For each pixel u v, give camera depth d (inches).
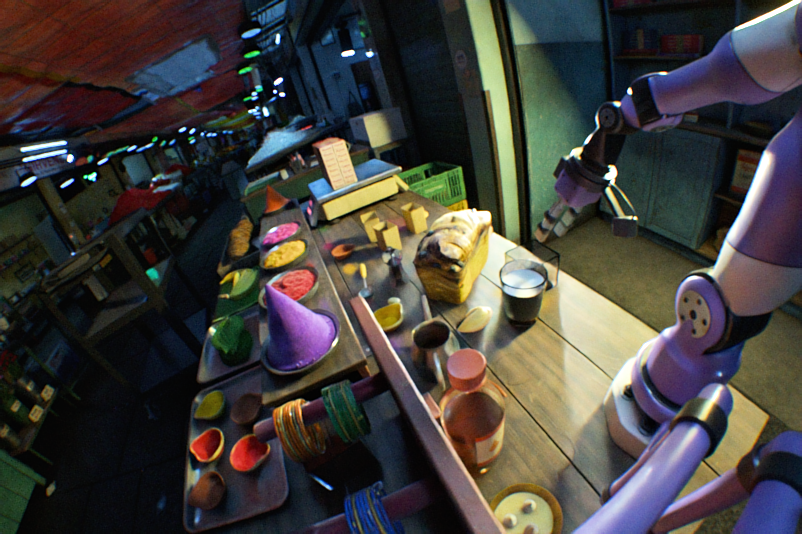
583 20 46.57
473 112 54.62
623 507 2.48
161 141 255.17
